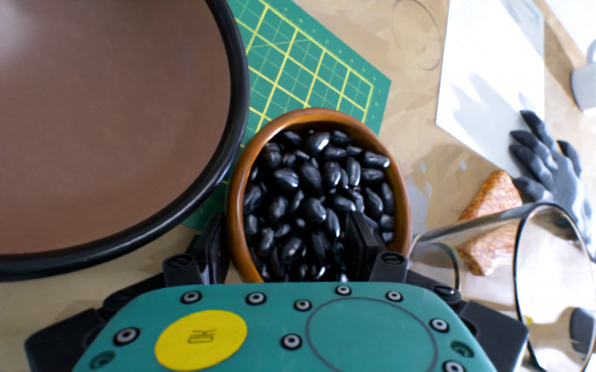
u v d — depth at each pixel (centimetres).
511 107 41.1
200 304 9.3
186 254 13.5
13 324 14.1
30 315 14.4
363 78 27.4
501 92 40.3
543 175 38.7
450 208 31.4
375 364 7.3
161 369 7.1
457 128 34.0
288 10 24.3
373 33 29.4
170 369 7.1
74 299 15.3
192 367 7.1
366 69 27.7
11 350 13.9
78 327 10.6
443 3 36.4
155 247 17.5
